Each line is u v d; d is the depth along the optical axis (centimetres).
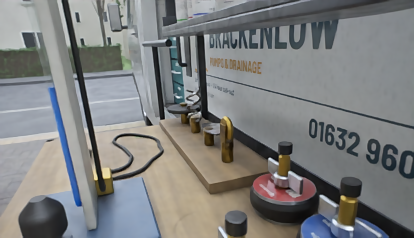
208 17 46.8
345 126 45.1
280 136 64.5
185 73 130.2
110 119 457.7
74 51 35.2
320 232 31.3
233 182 48.2
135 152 67.9
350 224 29.2
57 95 30.7
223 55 86.0
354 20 40.6
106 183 44.6
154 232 35.5
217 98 96.6
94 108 546.0
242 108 79.2
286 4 27.4
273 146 67.7
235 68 79.1
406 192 38.0
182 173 55.5
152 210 40.3
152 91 251.9
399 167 37.4
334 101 46.5
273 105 63.9
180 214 42.3
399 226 32.9
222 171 50.8
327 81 47.3
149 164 59.6
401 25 34.7
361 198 45.0
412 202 37.5
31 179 56.8
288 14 27.3
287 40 55.6
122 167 58.2
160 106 92.0
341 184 28.5
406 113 35.6
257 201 39.8
